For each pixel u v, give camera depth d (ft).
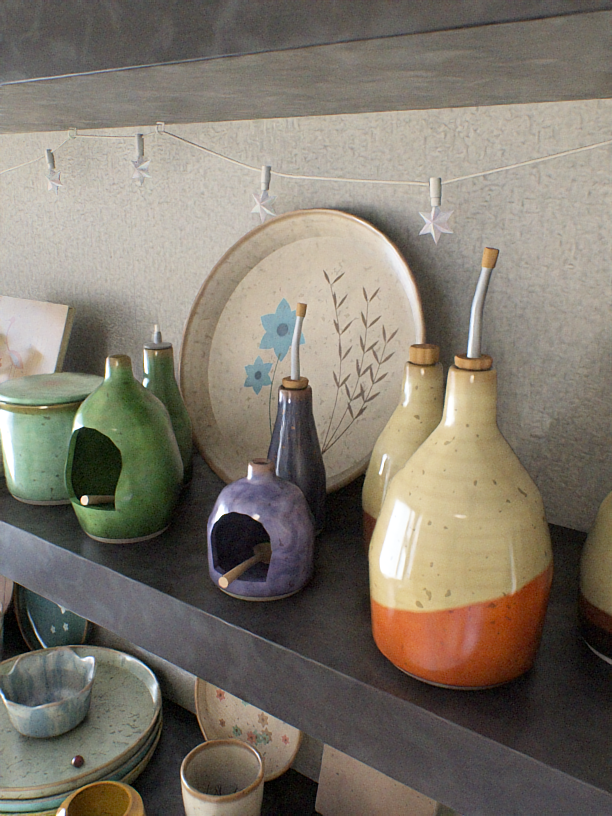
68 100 1.802
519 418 1.940
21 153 2.935
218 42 1.199
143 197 2.586
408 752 1.275
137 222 2.629
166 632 1.608
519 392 1.926
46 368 2.702
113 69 1.351
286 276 2.233
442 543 1.216
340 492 2.129
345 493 2.122
